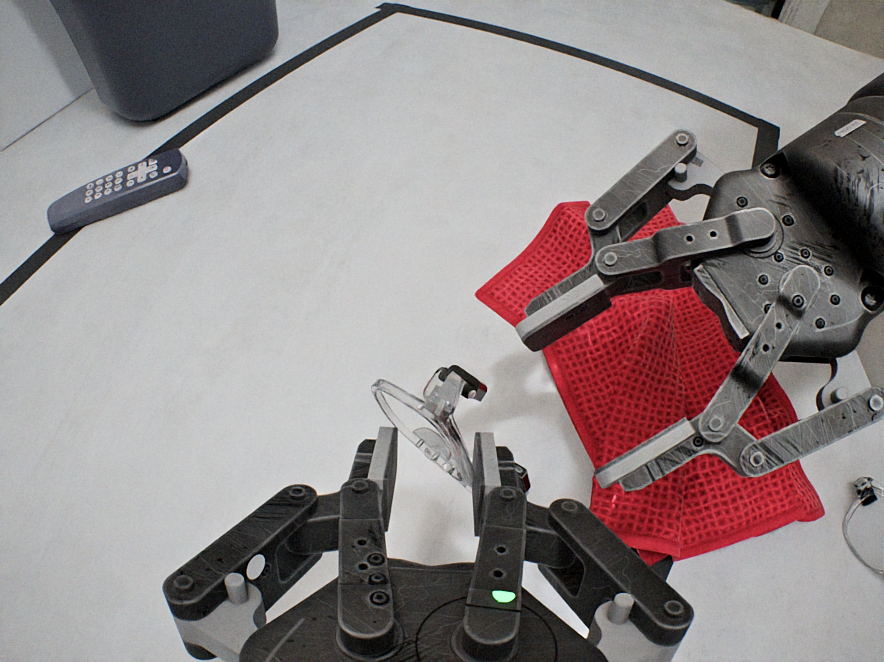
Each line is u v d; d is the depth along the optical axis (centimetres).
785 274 16.4
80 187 43.3
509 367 35.1
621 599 11.7
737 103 57.3
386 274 39.5
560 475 30.8
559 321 20.1
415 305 37.9
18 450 30.0
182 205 44.2
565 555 15.1
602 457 29.9
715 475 29.0
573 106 53.7
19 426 31.1
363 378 34.4
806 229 16.5
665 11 74.5
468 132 50.1
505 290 38.4
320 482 30.3
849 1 116.5
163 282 39.0
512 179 46.1
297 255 40.6
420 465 31.1
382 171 46.5
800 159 15.5
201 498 29.3
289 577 14.3
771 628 24.5
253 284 38.9
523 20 67.4
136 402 32.8
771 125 54.9
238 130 50.8
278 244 41.2
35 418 31.6
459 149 48.5
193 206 44.1
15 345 35.2
